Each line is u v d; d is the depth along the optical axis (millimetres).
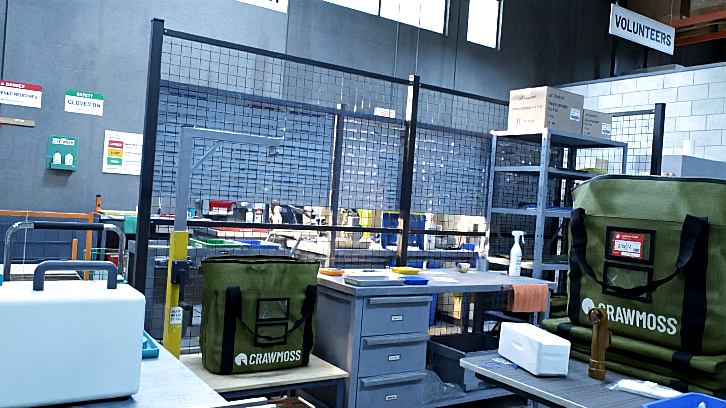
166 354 1278
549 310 3942
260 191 3368
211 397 1035
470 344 3913
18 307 892
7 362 887
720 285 1681
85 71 6286
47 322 914
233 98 3259
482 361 1884
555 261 4121
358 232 3671
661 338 1778
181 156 2606
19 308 893
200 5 6921
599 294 1949
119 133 6486
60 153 6183
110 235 6487
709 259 1692
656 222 1809
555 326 2050
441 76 8944
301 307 2842
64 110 6193
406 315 3031
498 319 4036
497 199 4411
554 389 1641
